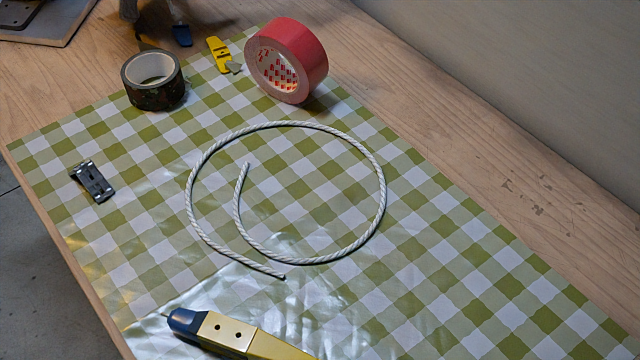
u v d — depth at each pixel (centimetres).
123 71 96.0
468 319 73.9
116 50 106.7
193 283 77.8
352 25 108.8
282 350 68.8
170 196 86.8
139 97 95.1
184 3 114.3
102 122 96.1
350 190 86.0
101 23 111.4
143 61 99.1
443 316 74.3
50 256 186.4
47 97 100.0
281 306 75.8
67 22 109.2
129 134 94.3
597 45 75.0
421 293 76.2
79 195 87.4
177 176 88.9
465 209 83.8
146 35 108.9
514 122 93.5
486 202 84.5
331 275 78.1
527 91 88.3
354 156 90.1
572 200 84.3
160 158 91.1
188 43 106.3
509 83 90.4
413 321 74.0
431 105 96.2
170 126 95.0
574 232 81.1
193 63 103.8
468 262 78.6
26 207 198.1
